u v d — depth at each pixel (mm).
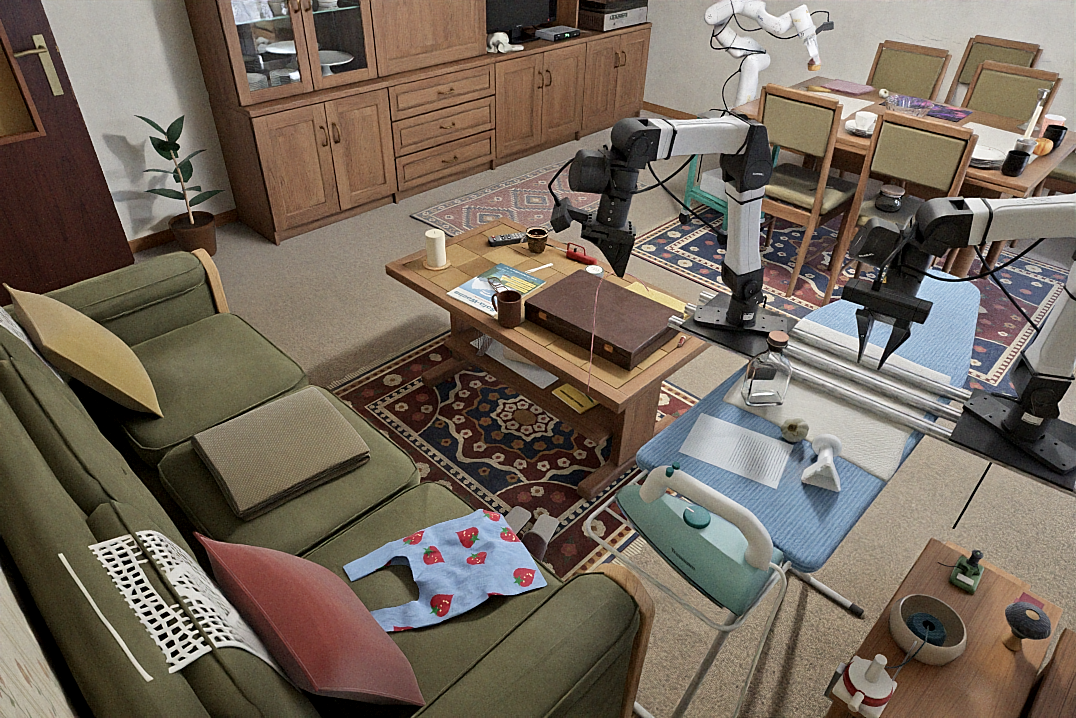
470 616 1509
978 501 2387
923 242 1108
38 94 2964
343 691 1116
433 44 4003
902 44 3751
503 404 2735
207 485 1801
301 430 1875
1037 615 1288
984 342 3152
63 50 3088
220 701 919
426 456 2496
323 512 1741
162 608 1022
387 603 1529
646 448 1277
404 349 3023
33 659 840
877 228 1112
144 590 1048
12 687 605
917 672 1291
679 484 1040
